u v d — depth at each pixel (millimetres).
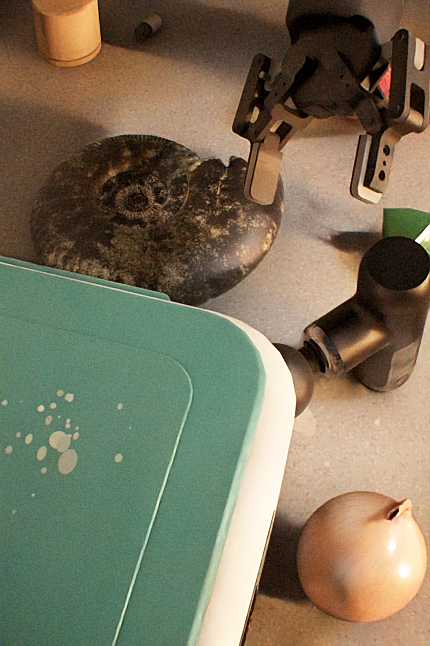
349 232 712
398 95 509
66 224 654
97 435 383
